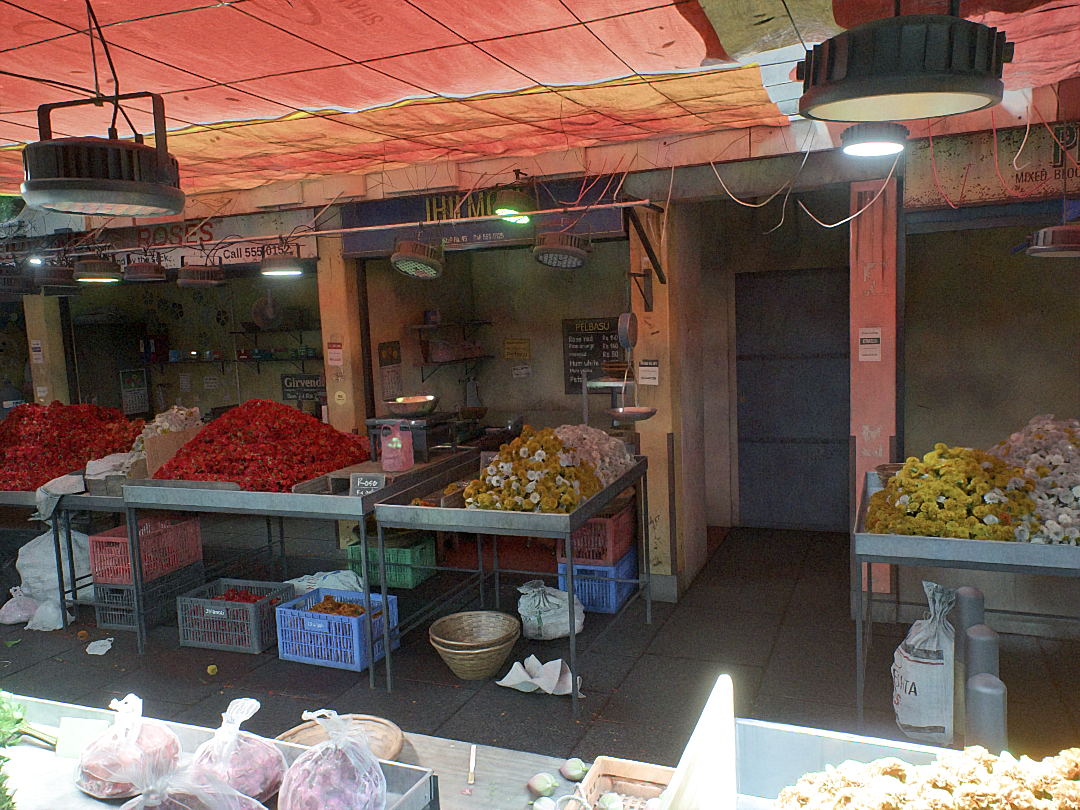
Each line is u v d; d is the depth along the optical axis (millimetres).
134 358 9643
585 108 3575
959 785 1138
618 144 4650
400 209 5574
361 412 6024
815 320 6489
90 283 6977
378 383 6220
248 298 9185
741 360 6737
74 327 9566
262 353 8927
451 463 4884
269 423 4648
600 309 7149
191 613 4853
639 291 5055
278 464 4447
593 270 7132
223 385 9462
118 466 4981
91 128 3611
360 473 4334
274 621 4803
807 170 4618
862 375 4634
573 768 1977
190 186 5234
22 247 6621
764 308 6622
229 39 2591
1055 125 4141
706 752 1149
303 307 8923
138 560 4869
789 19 2573
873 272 4552
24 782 1757
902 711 3465
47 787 1732
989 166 4264
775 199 6508
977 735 2176
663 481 5138
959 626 2967
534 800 1921
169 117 3467
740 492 6866
